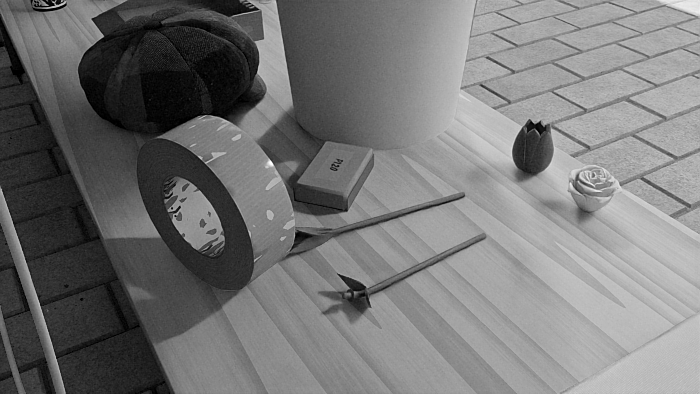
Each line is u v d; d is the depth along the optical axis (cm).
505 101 128.2
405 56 70.3
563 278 59.5
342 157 71.9
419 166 74.8
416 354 52.5
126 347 78.3
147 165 56.0
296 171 74.2
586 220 66.4
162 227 59.8
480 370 51.2
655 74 137.4
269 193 52.0
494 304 57.0
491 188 71.1
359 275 60.1
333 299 57.6
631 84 133.8
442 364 51.7
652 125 121.0
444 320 55.5
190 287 59.0
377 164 75.2
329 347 53.2
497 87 133.2
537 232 64.9
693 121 121.1
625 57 144.4
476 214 67.4
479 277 59.7
